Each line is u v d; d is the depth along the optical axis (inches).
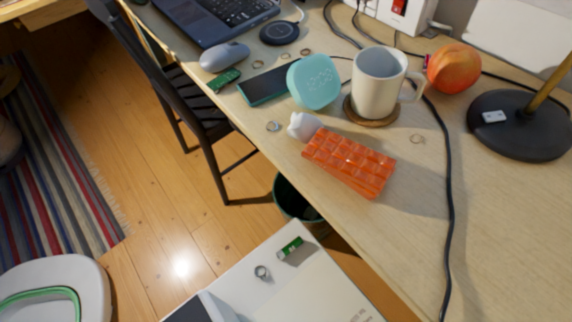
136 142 60.14
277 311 17.72
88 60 78.11
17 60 80.77
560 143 16.96
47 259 43.97
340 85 20.78
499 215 15.74
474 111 19.02
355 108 19.87
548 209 15.70
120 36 24.06
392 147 18.81
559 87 21.24
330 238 45.47
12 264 47.36
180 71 43.39
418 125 19.63
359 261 43.17
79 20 90.66
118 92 69.60
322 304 17.71
